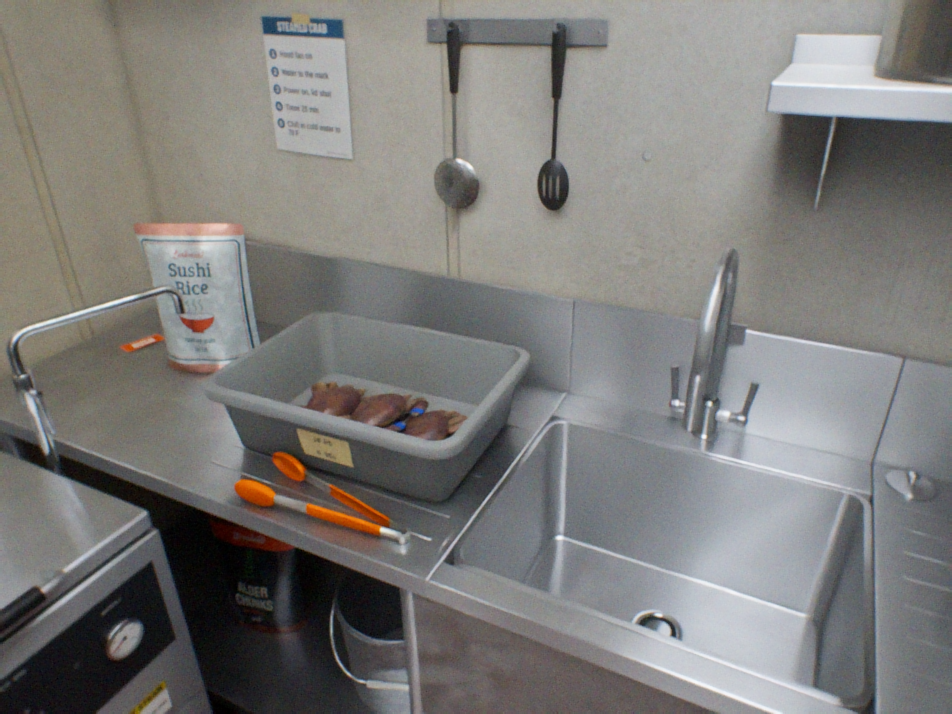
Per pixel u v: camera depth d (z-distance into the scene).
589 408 1.459
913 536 1.108
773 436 1.348
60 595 1.079
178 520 2.196
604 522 1.475
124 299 1.344
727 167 1.193
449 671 1.112
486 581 1.029
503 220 1.430
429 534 1.120
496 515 1.211
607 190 1.305
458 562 1.065
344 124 1.499
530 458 1.324
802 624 1.324
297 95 1.522
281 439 1.261
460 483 1.237
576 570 1.453
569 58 1.234
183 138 1.735
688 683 0.882
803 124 1.114
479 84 1.329
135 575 1.185
